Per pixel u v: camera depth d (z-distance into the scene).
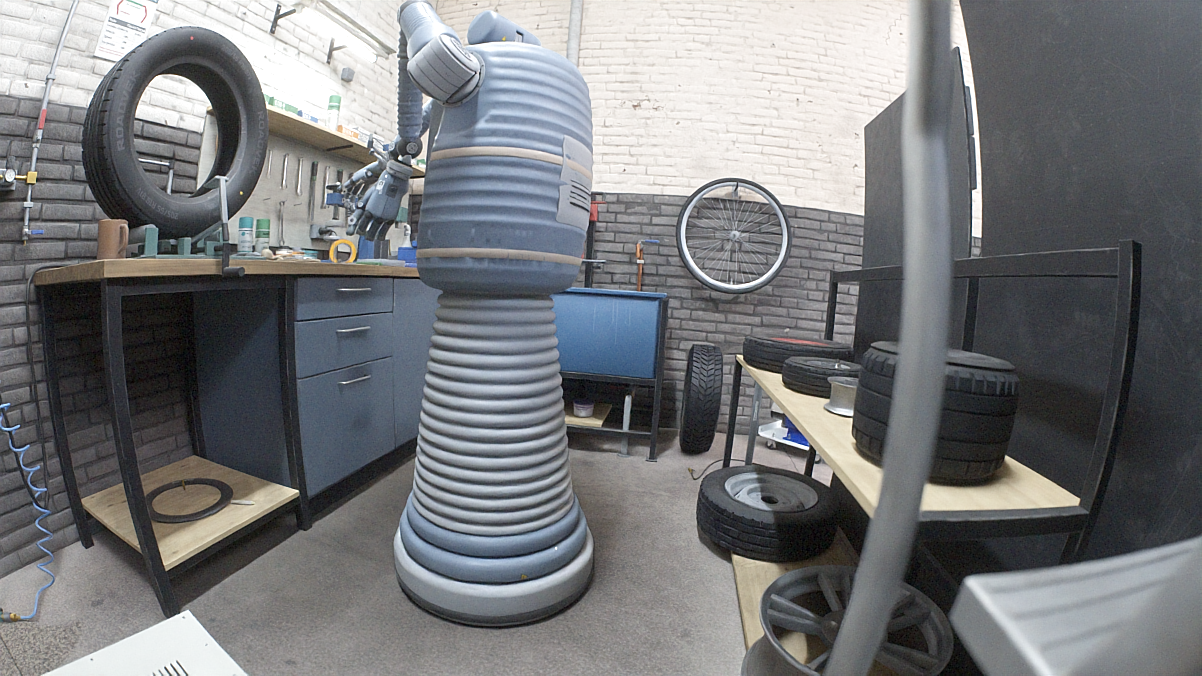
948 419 0.525
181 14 1.018
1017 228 0.729
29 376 0.751
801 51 2.450
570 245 1.108
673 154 2.709
